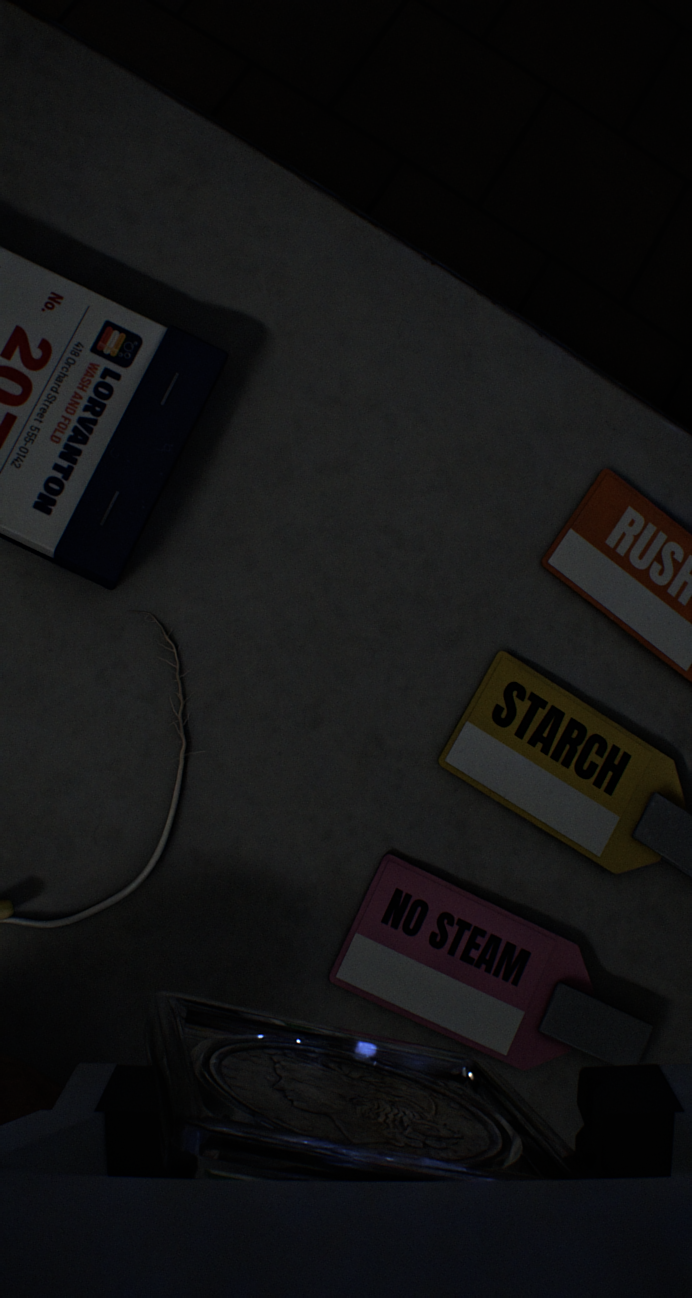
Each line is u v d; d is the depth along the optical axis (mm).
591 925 423
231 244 426
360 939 402
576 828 422
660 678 441
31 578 395
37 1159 131
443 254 1401
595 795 425
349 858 406
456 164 1421
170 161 425
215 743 401
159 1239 96
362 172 1392
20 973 377
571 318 1428
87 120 420
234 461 415
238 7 1385
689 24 1533
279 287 427
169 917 390
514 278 1418
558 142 1458
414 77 1425
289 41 1394
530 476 440
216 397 417
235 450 416
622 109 1487
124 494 391
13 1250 94
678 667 439
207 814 398
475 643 426
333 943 401
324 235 434
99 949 384
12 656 390
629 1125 140
